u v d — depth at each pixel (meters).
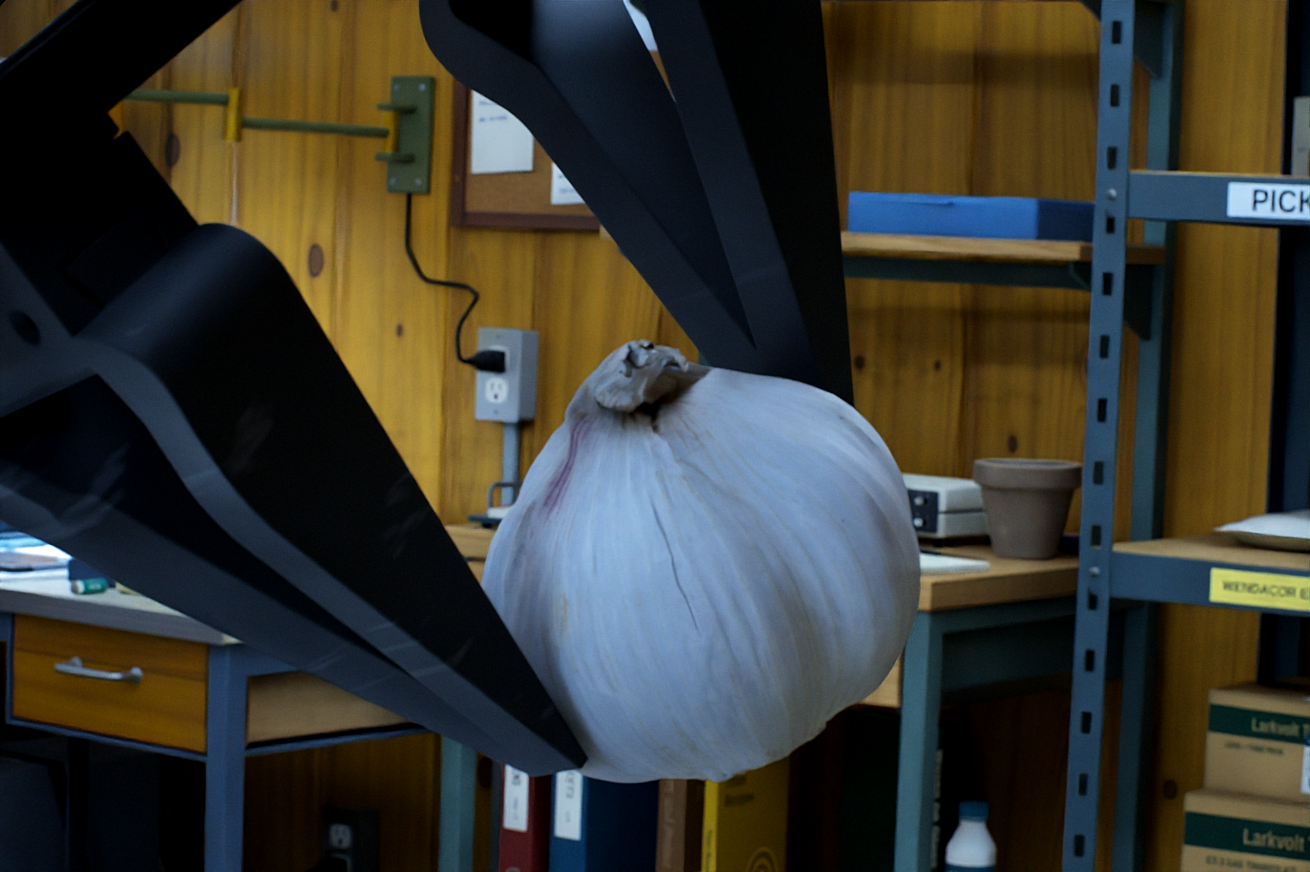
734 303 0.409
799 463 0.378
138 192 0.340
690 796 3.581
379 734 3.783
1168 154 3.639
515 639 0.381
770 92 0.390
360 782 4.463
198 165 4.622
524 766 0.384
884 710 3.959
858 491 0.378
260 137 4.549
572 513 0.377
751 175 0.391
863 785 3.784
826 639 0.377
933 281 3.829
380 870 4.445
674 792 3.579
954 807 3.908
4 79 0.335
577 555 0.374
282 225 4.527
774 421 0.382
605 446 0.380
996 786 3.867
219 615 0.372
